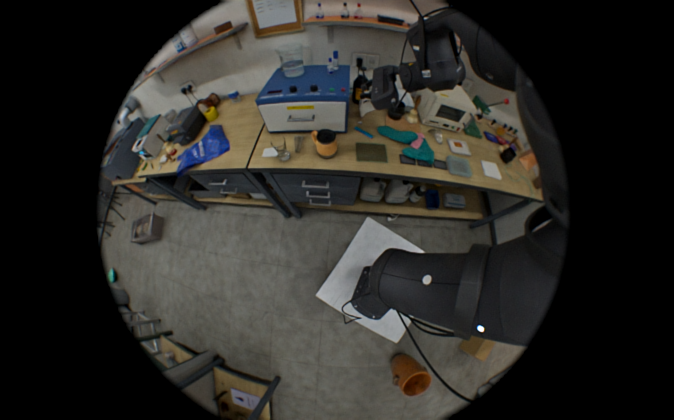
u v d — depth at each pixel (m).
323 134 0.624
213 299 1.269
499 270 0.093
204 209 1.575
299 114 0.636
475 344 0.901
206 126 0.838
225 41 0.542
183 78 0.690
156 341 0.908
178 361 0.816
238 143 0.756
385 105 0.395
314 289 1.326
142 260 1.362
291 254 1.434
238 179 0.864
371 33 0.557
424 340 1.120
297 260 1.415
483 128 0.809
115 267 1.268
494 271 0.099
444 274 0.167
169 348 0.856
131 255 1.373
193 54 0.549
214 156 0.725
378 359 1.086
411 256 0.239
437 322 0.162
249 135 0.772
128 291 1.169
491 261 0.109
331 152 0.656
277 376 1.019
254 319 1.223
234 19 0.426
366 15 0.463
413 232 1.481
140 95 0.641
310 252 1.439
